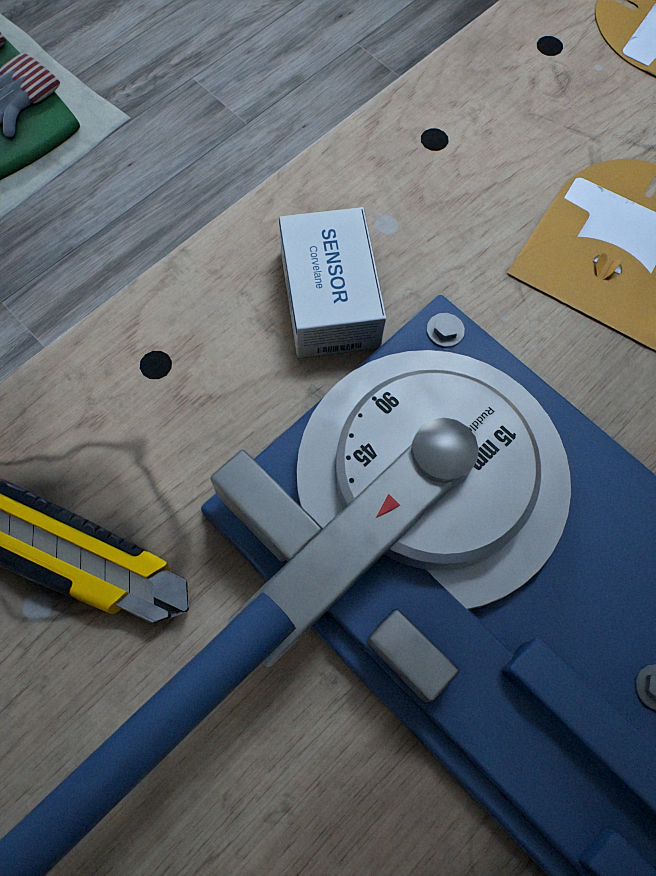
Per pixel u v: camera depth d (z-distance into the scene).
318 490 0.392
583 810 0.341
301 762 0.366
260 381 0.437
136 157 1.533
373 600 0.372
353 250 0.429
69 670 0.378
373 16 1.686
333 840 0.354
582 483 0.407
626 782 0.332
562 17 0.544
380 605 0.371
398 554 0.367
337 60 1.638
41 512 0.388
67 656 0.381
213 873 0.348
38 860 0.285
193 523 0.406
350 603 0.371
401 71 1.631
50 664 0.379
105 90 1.593
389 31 1.671
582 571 0.390
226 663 0.314
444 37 1.668
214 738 0.369
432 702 0.356
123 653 0.382
